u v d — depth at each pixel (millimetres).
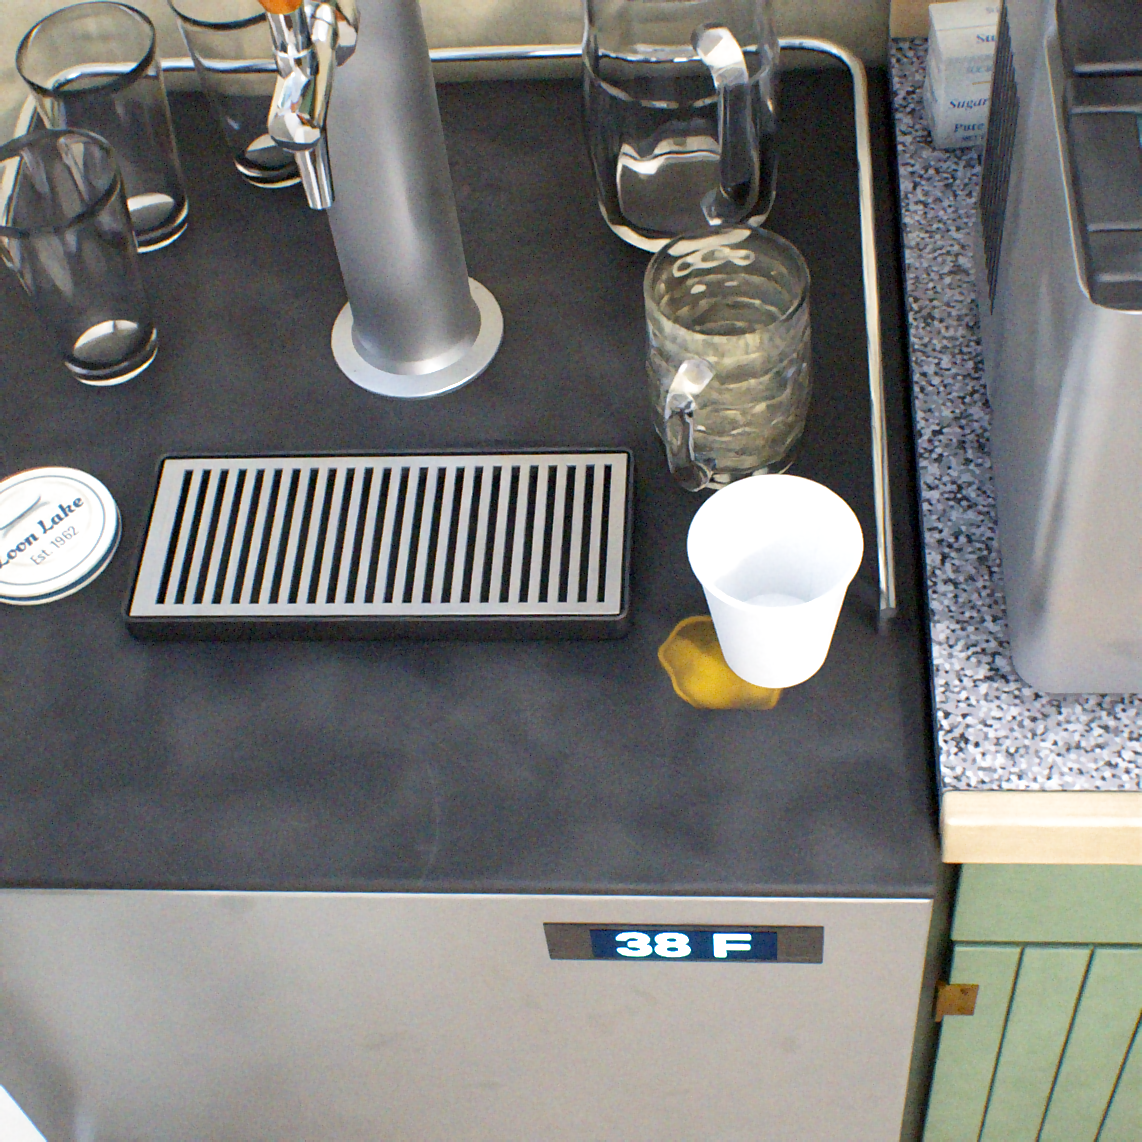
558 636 1085
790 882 988
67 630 1126
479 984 1104
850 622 1080
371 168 1083
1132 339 789
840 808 1010
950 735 1008
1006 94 1011
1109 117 817
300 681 1090
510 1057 1186
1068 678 987
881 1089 1192
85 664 1111
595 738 1050
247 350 1249
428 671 1086
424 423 1197
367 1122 1288
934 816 1006
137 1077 1249
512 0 1362
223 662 1102
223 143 1373
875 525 1061
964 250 1216
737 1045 1151
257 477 1179
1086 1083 1310
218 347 1253
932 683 1041
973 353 1164
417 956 1080
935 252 1217
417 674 1085
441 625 1084
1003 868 1079
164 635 1108
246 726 1075
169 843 1035
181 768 1062
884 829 1001
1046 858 1000
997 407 1064
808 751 1033
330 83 935
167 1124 1314
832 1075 1179
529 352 1225
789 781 1023
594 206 1300
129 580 1116
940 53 1221
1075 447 850
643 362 1211
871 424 1102
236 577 1114
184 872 1023
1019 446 974
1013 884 1093
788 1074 1182
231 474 1160
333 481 1172
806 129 1327
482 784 1039
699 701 1058
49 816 1052
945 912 1166
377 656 1095
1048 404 875
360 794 1042
